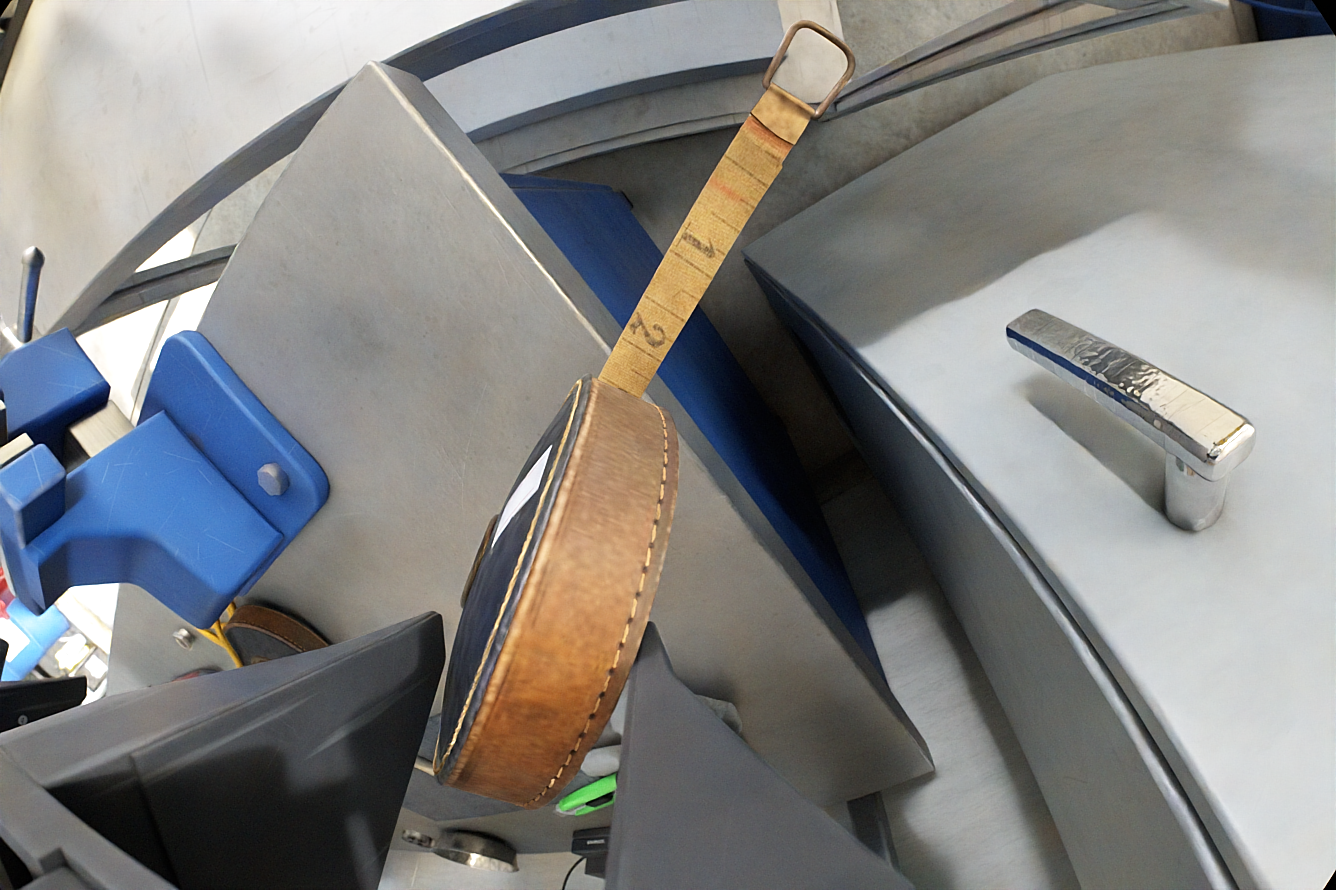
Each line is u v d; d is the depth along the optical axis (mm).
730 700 319
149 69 129
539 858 775
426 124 139
